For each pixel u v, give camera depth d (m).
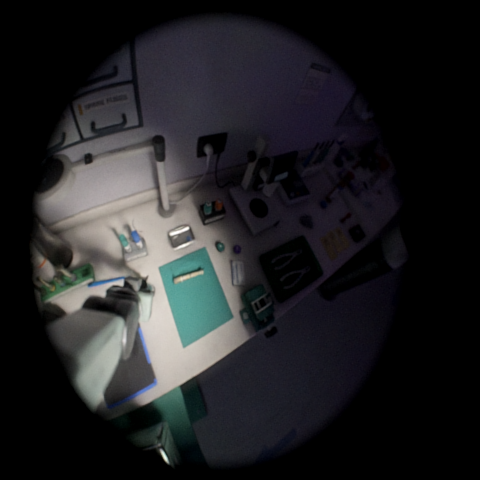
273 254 0.748
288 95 0.656
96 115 0.284
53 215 0.540
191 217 0.741
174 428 0.486
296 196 0.865
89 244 0.607
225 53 0.437
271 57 0.498
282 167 0.591
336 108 0.855
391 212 1.119
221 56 0.439
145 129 0.507
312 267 0.763
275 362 1.402
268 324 0.594
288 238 0.802
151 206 0.723
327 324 1.627
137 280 0.346
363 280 1.314
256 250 0.742
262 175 0.679
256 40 0.436
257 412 1.225
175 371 0.512
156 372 0.500
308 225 0.846
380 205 1.107
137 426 0.462
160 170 0.551
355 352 1.560
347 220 0.947
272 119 0.727
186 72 0.435
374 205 1.084
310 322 1.603
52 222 0.557
